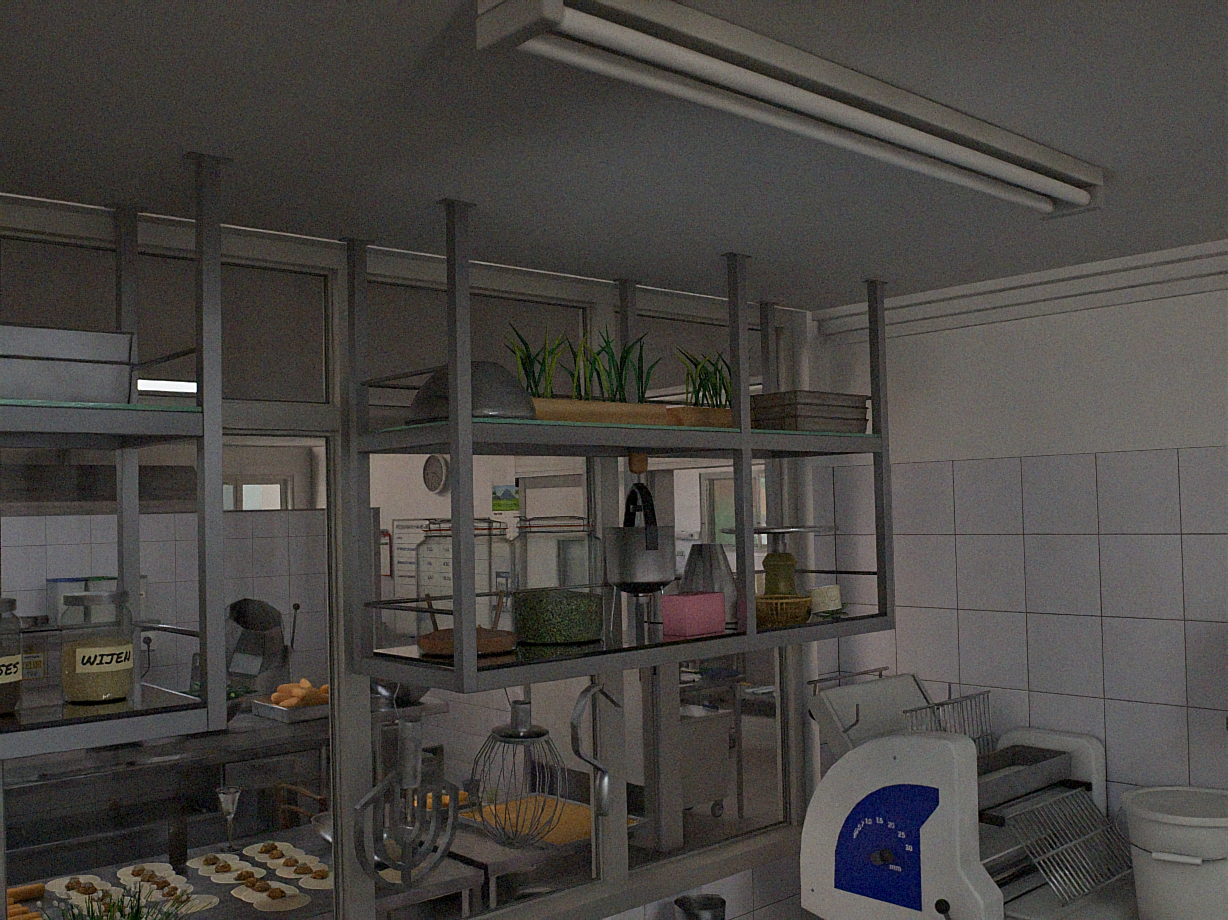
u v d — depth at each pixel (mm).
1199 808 2320
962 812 2449
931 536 3173
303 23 1311
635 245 2483
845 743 2767
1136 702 2747
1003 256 2675
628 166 1905
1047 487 2922
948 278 2929
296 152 1781
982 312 3041
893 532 3265
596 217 2235
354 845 2198
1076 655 2860
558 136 1741
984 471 3054
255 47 1374
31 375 1658
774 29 1363
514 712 2423
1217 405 2617
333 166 1860
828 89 1472
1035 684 2941
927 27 1365
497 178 1954
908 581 3227
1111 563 2796
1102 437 2819
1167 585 2695
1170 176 2022
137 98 1527
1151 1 1297
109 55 1381
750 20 1336
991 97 1609
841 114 1489
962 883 2426
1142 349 2747
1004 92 1589
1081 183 1935
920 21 1347
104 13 1264
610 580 2611
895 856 2548
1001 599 3015
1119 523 2782
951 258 2686
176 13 1272
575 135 1739
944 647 3140
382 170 1890
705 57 1320
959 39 1402
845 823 2650
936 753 2477
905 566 3235
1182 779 2663
